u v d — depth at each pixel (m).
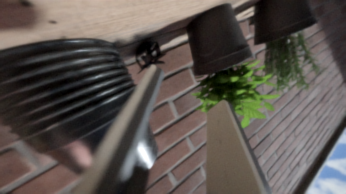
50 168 0.257
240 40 0.185
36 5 0.058
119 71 0.134
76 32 0.094
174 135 0.376
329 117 0.996
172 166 0.388
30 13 0.061
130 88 0.140
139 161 0.144
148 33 0.165
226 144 0.062
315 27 0.715
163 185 0.377
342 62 0.997
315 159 0.957
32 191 0.247
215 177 0.060
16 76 0.081
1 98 0.083
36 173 0.248
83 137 0.105
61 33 0.087
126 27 0.121
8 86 0.083
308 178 0.914
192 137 0.410
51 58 0.090
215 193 0.056
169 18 0.145
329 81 0.916
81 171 0.119
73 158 0.109
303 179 0.890
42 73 0.088
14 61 0.080
